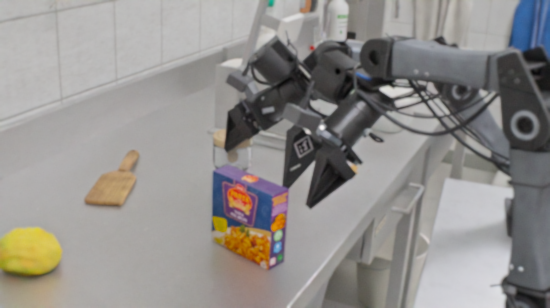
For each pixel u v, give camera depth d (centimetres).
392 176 139.8
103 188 126.0
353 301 254.0
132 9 164.4
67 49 146.3
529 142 81.6
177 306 92.7
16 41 132.2
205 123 167.2
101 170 136.7
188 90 189.0
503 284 90.4
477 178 373.5
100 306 91.8
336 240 112.6
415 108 186.8
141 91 168.4
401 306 209.7
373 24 372.5
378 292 244.1
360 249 142.1
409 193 167.2
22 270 96.6
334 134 98.5
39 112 139.1
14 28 131.0
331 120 101.9
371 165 145.1
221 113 158.3
